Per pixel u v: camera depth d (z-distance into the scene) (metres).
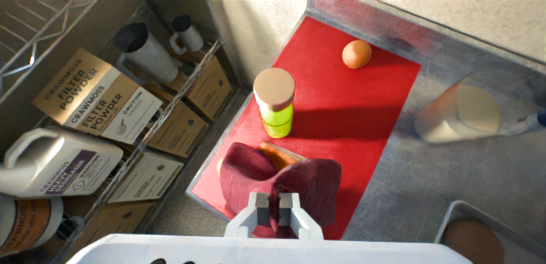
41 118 0.850
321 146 0.469
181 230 1.287
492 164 0.438
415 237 0.411
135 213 1.033
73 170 0.631
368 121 0.478
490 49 0.421
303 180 0.193
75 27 0.848
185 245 0.108
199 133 1.230
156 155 0.971
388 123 0.474
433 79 0.496
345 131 0.475
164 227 1.297
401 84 0.497
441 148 0.453
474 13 0.400
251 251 0.105
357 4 0.481
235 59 1.176
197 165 1.388
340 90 0.502
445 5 0.414
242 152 0.446
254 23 0.795
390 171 0.447
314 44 0.540
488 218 0.393
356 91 0.499
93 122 0.618
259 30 0.817
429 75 0.499
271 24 0.747
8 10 0.674
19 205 0.622
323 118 0.486
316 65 0.524
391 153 0.457
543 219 0.406
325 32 0.548
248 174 0.365
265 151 0.465
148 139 0.891
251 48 0.972
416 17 0.451
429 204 0.425
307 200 0.200
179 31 0.854
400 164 0.449
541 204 0.413
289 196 0.154
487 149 0.447
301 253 0.105
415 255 0.104
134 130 0.774
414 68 0.506
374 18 0.489
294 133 0.481
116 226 0.947
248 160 0.439
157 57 0.737
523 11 0.360
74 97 0.565
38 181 0.560
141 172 0.921
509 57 0.414
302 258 0.102
